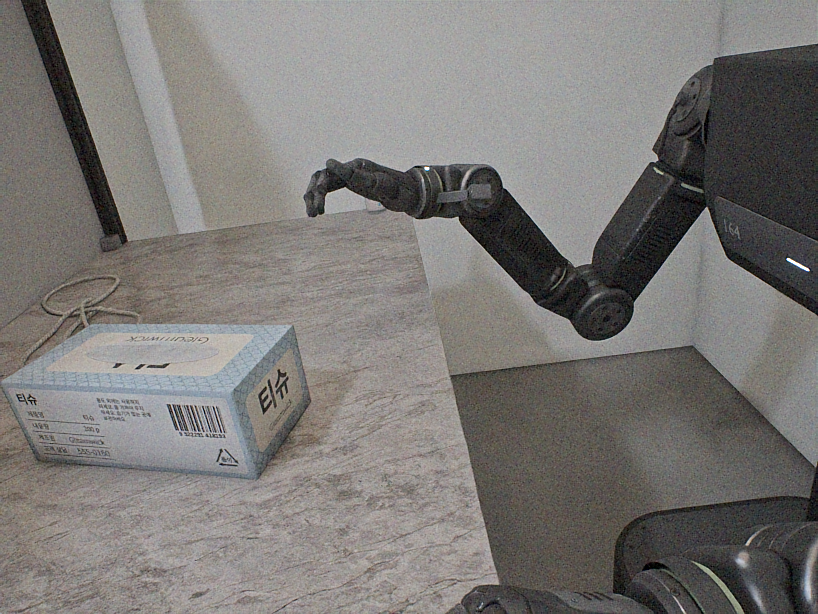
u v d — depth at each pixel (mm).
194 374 477
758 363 1611
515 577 1241
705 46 1602
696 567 259
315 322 750
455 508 426
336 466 485
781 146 549
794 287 577
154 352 523
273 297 846
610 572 1224
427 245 1812
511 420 1738
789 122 533
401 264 906
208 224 1758
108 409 487
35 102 1025
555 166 1724
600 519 1355
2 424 613
